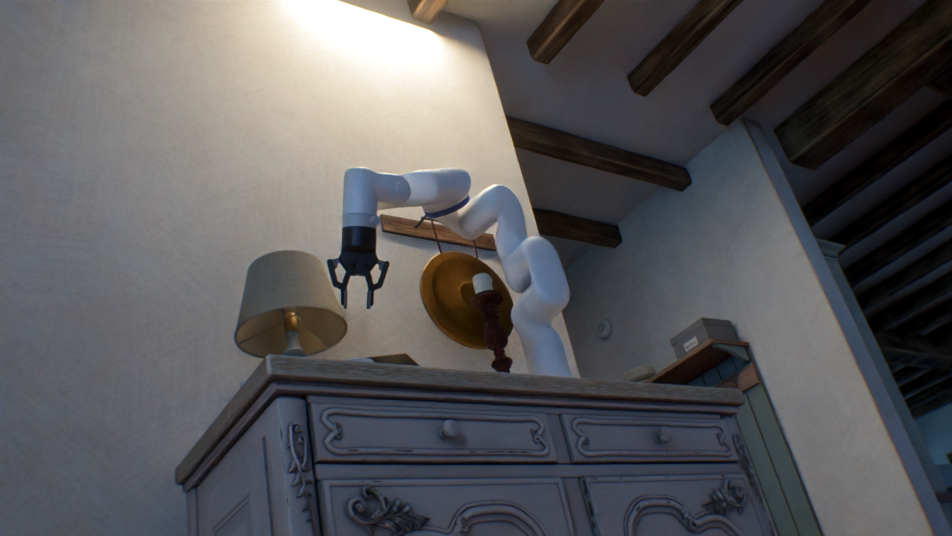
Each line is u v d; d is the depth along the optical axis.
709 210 4.275
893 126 4.544
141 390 1.775
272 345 1.984
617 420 1.747
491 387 1.586
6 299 1.718
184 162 2.159
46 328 1.732
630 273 4.684
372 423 1.425
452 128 2.847
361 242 1.798
